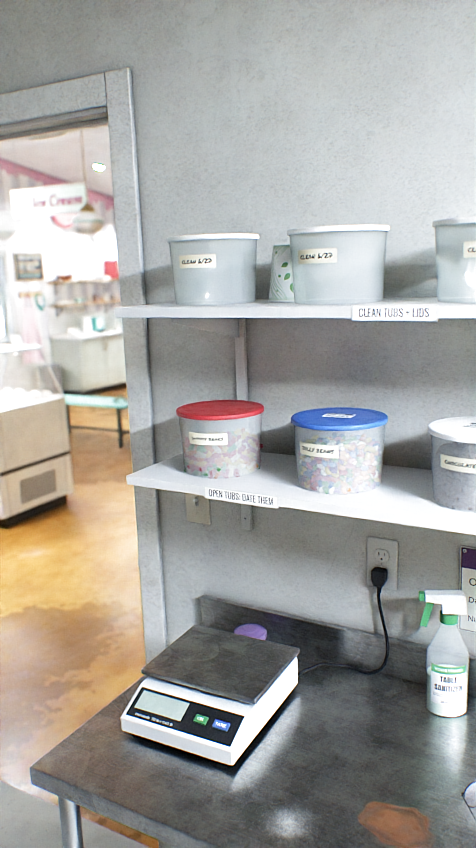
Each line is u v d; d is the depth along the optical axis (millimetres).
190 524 1854
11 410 5149
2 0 1811
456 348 1430
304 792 1278
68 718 2958
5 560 4641
